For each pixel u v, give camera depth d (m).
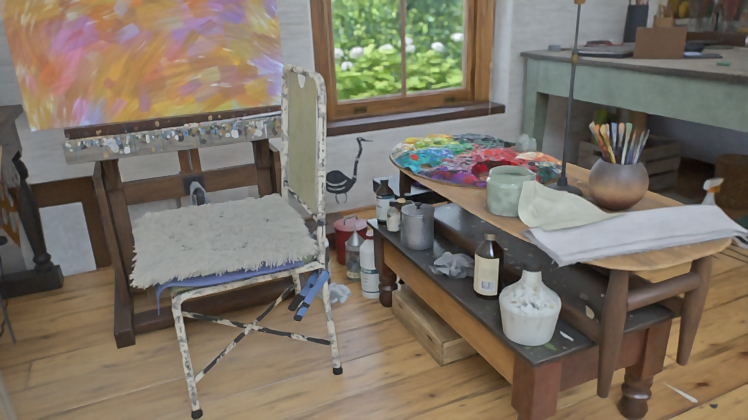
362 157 2.770
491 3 2.937
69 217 2.249
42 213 2.208
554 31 3.014
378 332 1.809
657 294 1.125
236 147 2.488
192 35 1.783
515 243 1.655
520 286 1.164
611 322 1.099
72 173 2.241
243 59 1.868
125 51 1.716
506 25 2.906
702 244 1.109
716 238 1.130
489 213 1.308
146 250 1.402
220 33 1.817
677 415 1.420
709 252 1.076
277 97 1.949
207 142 1.764
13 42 1.592
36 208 2.065
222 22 1.810
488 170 1.604
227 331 1.846
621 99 2.389
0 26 1.986
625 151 1.227
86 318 1.956
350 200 2.824
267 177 2.031
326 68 2.673
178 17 1.753
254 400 1.519
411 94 2.949
